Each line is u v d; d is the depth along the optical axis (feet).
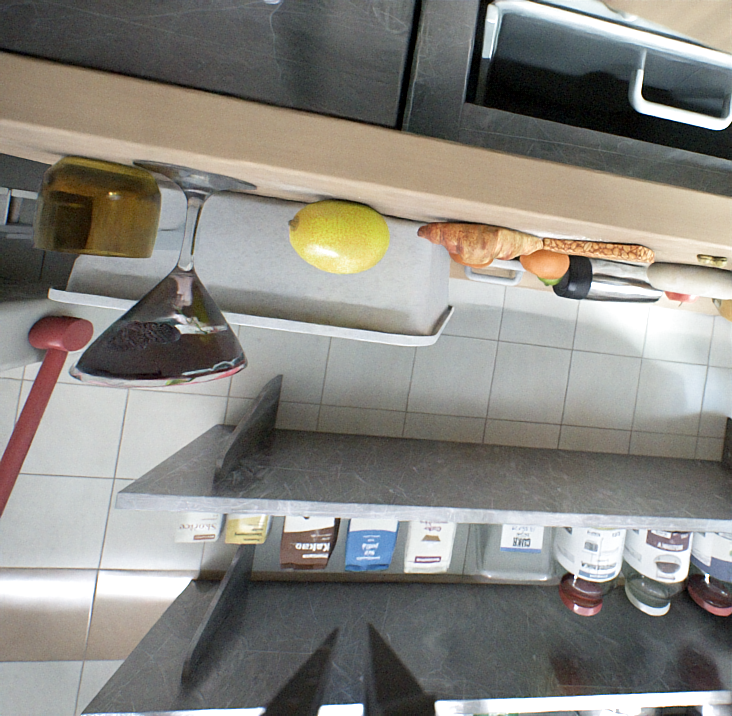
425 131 0.991
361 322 1.495
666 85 2.413
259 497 2.199
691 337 3.589
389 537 2.588
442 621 2.879
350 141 0.884
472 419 3.263
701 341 3.607
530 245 1.385
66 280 2.779
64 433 2.784
